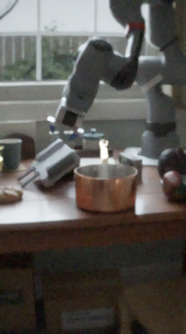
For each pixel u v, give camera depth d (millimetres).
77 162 1250
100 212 1051
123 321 1253
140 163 1336
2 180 1339
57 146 1358
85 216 1029
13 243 1055
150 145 1611
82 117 1188
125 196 1053
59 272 1926
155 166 1522
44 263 1978
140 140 1938
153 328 1050
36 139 1837
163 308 1144
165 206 1100
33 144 1657
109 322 1747
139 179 1348
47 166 1247
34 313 1720
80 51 1160
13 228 986
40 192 1218
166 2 1346
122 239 1117
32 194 1199
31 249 1069
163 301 1181
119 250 2044
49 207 1092
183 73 1510
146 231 1126
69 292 1749
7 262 1814
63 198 1166
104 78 1200
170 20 1455
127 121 1904
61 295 1723
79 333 1723
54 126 1228
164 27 1459
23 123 1642
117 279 1862
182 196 1107
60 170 1238
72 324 1721
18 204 1112
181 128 1967
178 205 1107
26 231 1055
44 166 1300
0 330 1725
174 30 1485
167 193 1135
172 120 1588
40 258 1968
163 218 1063
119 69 1178
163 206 1100
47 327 1707
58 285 1805
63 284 1815
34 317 1725
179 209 1076
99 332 1731
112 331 1738
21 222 988
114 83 1199
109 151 1665
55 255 1980
